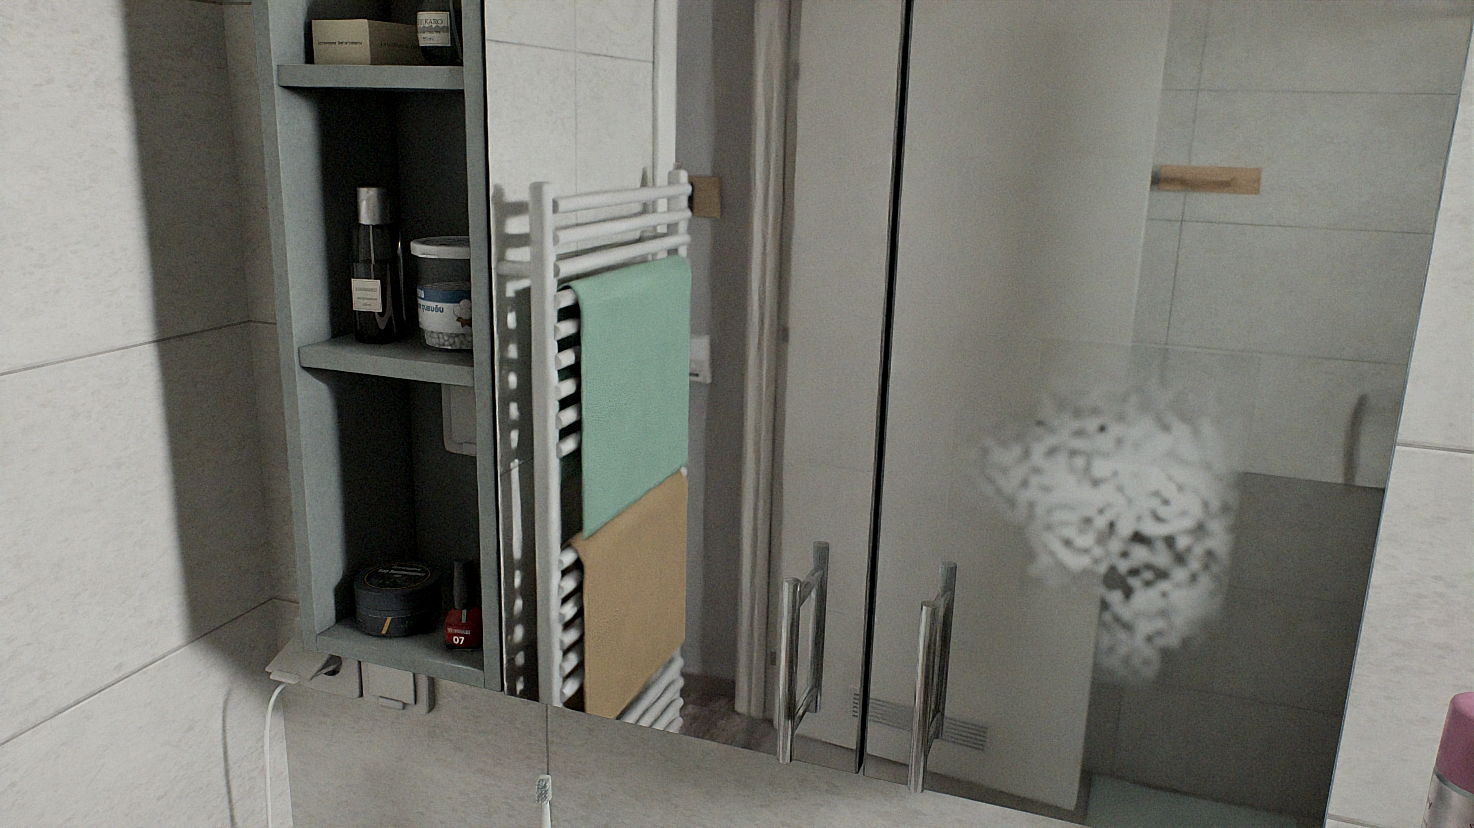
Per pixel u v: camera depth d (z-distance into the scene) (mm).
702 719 831
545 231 782
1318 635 665
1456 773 722
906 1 666
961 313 694
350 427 963
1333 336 625
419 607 950
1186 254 641
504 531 854
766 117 708
